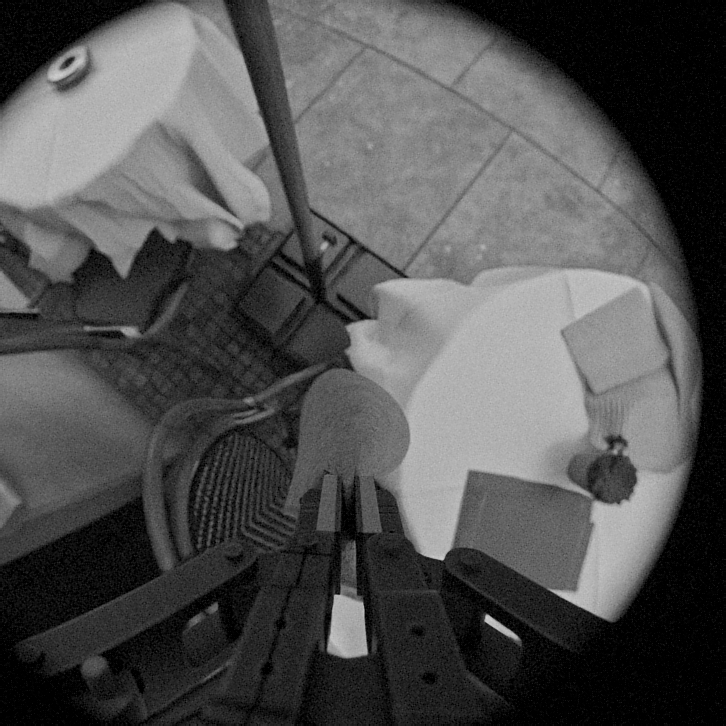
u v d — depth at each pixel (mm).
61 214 663
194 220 795
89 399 1161
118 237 812
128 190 672
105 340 623
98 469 887
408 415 533
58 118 648
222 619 83
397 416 222
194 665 72
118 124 625
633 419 450
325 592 74
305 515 109
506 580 70
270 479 652
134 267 911
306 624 58
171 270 895
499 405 518
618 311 496
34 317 825
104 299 917
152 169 672
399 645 52
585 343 503
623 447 407
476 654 71
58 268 858
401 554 82
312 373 810
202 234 857
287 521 640
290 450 845
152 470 400
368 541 88
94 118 634
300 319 1160
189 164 748
